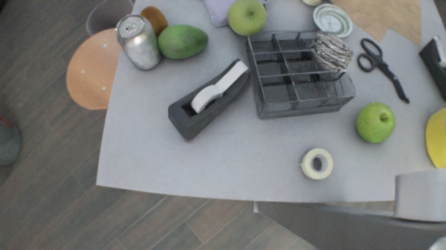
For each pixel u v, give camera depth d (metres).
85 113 1.314
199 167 0.441
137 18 0.392
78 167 1.238
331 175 0.433
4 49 1.465
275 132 0.454
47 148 1.266
